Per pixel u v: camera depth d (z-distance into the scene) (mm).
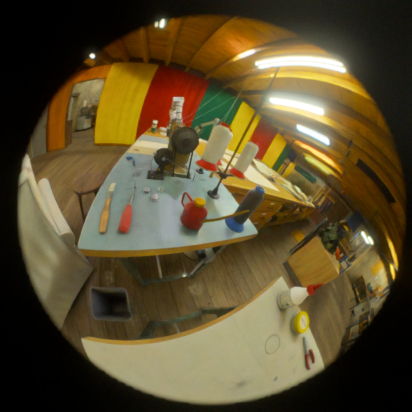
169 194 416
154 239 259
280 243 1938
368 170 1618
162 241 266
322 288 1322
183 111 2418
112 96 1151
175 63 1180
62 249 195
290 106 1630
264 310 208
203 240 324
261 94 1701
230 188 765
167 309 627
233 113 2910
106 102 1178
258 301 227
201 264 707
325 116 1002
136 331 372
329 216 4152
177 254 1053
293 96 1092
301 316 173
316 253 1060
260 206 1251
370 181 855
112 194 282
